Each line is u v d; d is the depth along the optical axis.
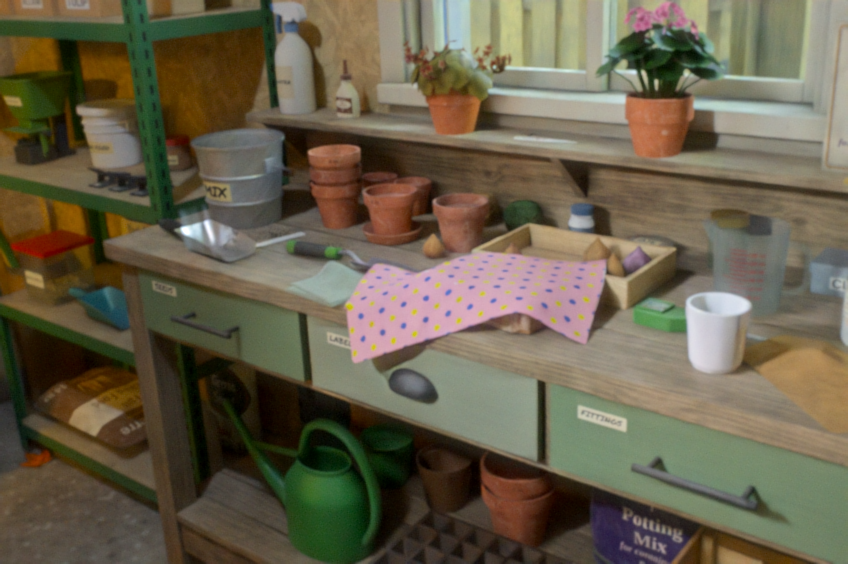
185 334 1.898
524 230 1.768
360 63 2.151
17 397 2.863
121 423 2.718
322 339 1.639
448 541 1.868
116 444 2.643
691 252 1.743
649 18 1.614
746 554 1.658
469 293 1.452
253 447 2.101
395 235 1.841
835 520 1.144
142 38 1.994
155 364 2.031
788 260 1.646
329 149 2.003
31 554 2.427
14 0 2.392
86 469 2.814
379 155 2.169
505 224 1.890
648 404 1.250
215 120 2.528
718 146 1.672
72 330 2.530
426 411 1.531
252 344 1.769
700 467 1.241
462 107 1.842
